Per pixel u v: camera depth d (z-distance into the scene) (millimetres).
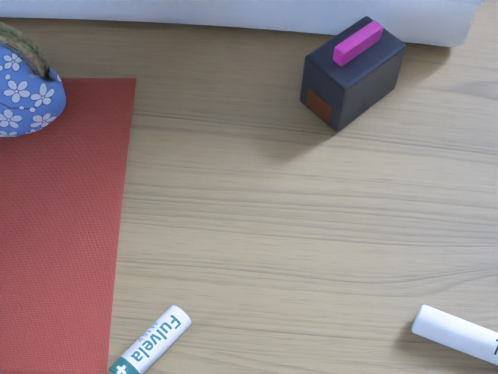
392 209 438
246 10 484
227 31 509
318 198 440
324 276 414
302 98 472
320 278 413
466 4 462
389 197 442
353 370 385
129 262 415
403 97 483
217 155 455
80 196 435
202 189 442
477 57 505
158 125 465
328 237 427
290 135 464
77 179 441
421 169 453
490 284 413
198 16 492
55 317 394
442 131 469
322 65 438
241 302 404
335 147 460
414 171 452
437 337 384
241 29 511
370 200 441
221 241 424
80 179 441
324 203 439
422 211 438
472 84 492
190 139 460
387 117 474
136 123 466
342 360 388
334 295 408
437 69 497
